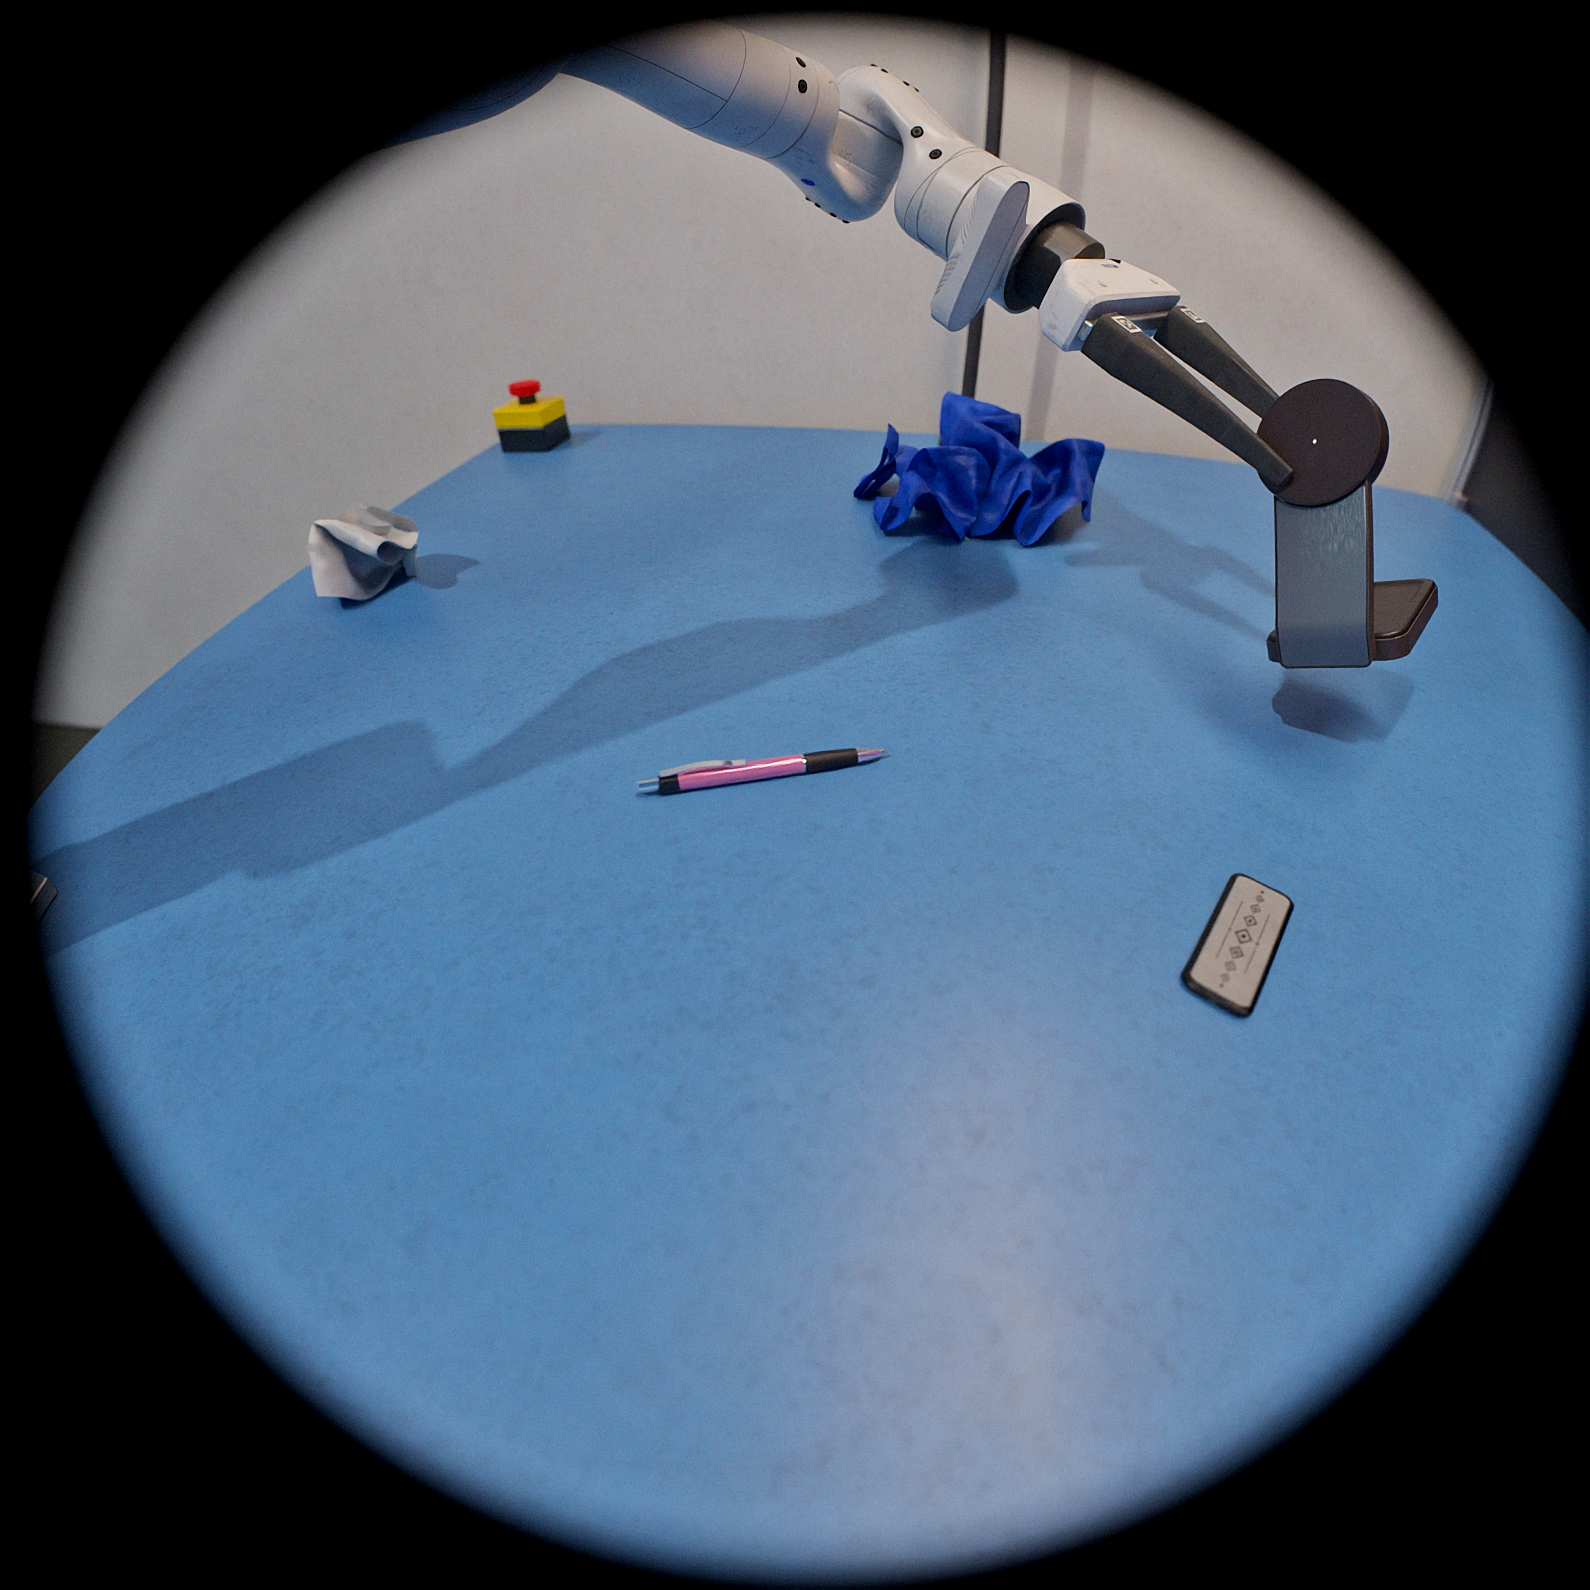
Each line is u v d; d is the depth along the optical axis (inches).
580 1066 10.44
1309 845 13.75
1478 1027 10.51
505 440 32.91
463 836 13.99
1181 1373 7.35
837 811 14.52
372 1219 8.64
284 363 37.04
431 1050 10.55
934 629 20.02
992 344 32.75
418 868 13.34
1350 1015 10.87
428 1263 8.29
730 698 17.51
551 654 19.09
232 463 42.15
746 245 31.10
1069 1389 7.34
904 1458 6.87
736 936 12.21
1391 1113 9.58
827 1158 9.47
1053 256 14.38
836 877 13.20
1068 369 32.96
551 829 14.14
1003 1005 11.21
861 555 23.70
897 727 16.63
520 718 16.92
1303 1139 9.41
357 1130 9.54
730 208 30.01
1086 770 15.47
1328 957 11.74
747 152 14.43
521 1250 8.49
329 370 37.28
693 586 22.03
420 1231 8.58
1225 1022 10.89
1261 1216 8.67
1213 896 12.82
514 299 33.87
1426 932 12.05
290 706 17.48
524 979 11.55
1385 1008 10.93
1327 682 18.25
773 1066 10.47
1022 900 12.79
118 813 14.45
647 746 16.11
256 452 41.46
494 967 11.71
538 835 14.01
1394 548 25.79
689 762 15.68
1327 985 11.32
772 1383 7.47
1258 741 16.27
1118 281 14.11
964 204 14.68
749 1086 10.24
